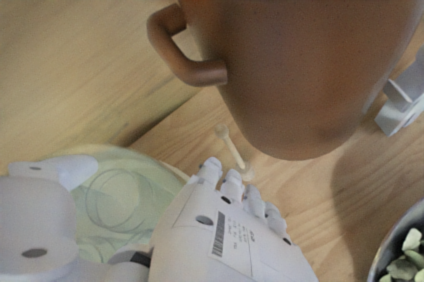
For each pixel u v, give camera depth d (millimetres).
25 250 53
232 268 60
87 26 214
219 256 60
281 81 137
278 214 181
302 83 138
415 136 265
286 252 100
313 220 269
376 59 136
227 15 110
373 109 278
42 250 55
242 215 104
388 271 216
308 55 119
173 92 315
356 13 104
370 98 182
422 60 185
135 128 325
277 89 145
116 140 323
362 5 101
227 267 59
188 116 319
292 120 175
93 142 305
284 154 247
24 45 204
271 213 168
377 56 134
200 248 59
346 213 264
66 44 216
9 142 254
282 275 77
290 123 180
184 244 60
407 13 119
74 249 57
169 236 63
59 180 92
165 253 58
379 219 257
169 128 321
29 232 57
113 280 55
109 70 249
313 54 119
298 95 147
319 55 120
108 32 225
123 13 221
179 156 312
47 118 254
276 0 95
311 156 251
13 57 206
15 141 256
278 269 79
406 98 195
